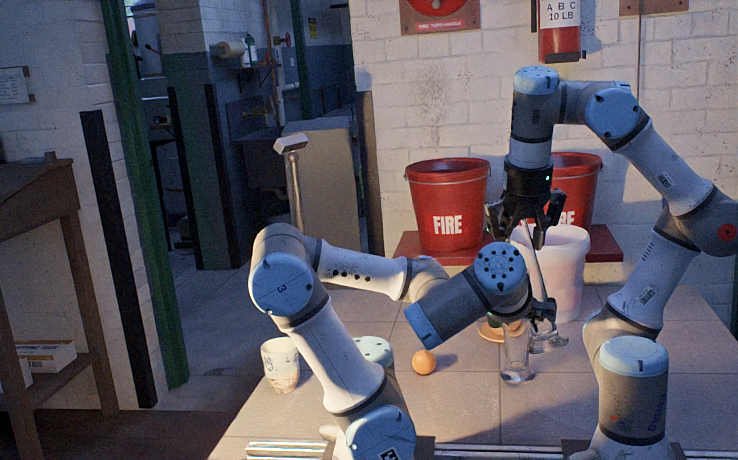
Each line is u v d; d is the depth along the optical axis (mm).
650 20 2052
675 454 1006
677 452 1011
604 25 2077
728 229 836
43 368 2515
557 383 1309
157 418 2712
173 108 4270
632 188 2206
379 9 2171
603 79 2123
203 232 4497
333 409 833
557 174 1939
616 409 903
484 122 2221
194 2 4059
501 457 1047
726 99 2082
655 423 896
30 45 2402
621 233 2254
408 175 2094
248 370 3061
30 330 2763
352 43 2223
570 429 1154
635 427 895
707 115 2104
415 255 2084
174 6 4085
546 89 921
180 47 4154
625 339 937
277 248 789
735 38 2028
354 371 826
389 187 2339
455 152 2266
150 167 2732
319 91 6825
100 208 2540
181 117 4284
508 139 2225
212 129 4268
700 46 2050
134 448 2513
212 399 2827
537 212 1048
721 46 2041
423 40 2177
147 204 2726
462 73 2187
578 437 1130
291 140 1532
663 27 2052
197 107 4248
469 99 2208
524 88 927
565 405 1230
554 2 1944
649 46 2073
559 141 2200
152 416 2731
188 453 2452
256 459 1128
